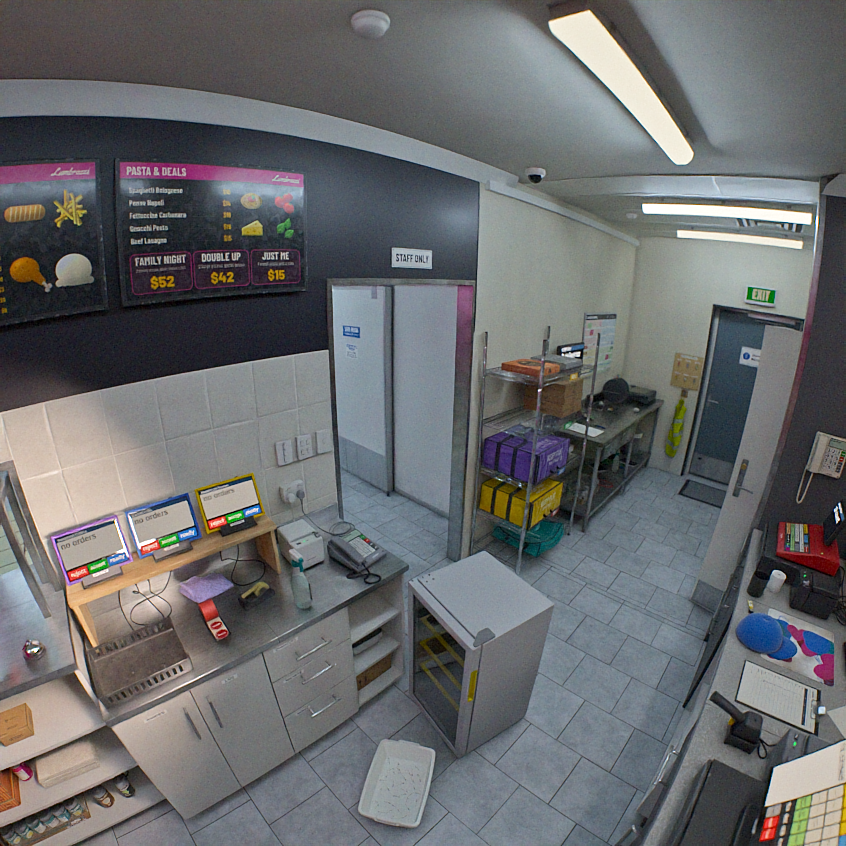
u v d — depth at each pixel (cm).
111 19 63.0
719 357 430.6
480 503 321.9
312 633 156.8
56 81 80.2
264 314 168.7
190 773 125.7
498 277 275.4
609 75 91.2
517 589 179.2
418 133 177.7
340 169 172.7
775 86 83.9
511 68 109.8
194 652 131.8
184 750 122.3
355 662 195.5
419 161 200.4
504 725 189.0
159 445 149.5
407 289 361.0
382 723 196.7
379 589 209.5
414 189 205.8
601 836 134.3
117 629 135.4
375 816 139.0
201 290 143.0
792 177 153.2
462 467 303.0
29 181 89.0
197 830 130.4
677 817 76.5
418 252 219.3
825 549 149.4
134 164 111.2
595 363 313.7
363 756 177.7
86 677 107.9
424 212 215.2
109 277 120.6
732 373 423.7
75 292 110.8
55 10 52.0
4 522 99.6
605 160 195.8
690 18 66.8
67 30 60.7
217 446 168.1
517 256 285.1
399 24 86.8
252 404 175.4
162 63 90.3
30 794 95.9
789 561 157.2
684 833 65.6
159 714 112.9
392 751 176.0
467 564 196.6
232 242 146.0
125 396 135.5
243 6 71.7
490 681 163.0
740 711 93.8
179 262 133.9
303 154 158.1
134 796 129.9
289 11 77.0
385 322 378.5
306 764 170.8
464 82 122.5
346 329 423.3
